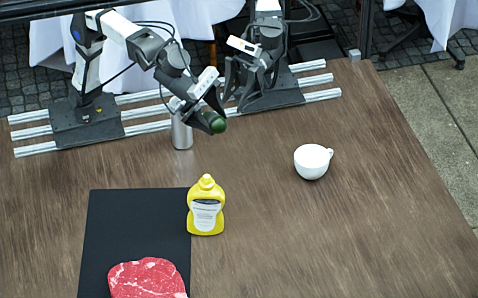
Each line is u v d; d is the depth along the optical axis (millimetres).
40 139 3117
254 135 3123
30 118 3171
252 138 3113
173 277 2702
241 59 2732
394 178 2988
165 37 3944
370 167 3021
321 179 2987
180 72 2602
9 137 3124
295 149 3078
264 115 3188
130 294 2661
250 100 2767
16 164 3040
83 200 2933
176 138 3052
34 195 2949
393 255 2779
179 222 2865
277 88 3222
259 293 2689
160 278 2698
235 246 2806
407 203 2916
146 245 2805
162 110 3193
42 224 2868
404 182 2976
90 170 3020
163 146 3091
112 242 2814
